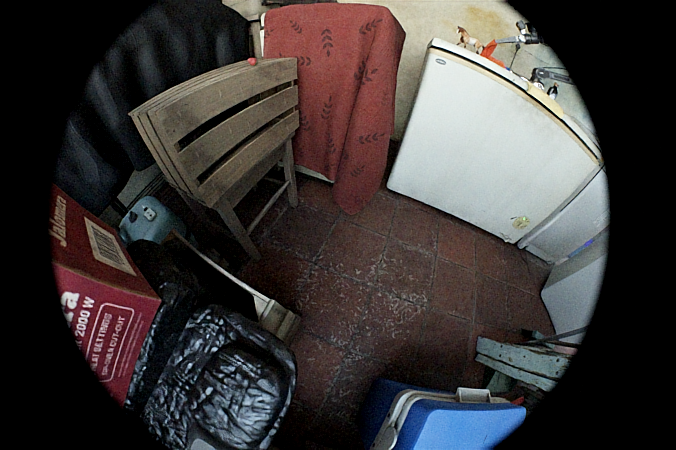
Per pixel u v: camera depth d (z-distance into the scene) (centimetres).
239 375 14.3
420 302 74.0
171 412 10.5
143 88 29.1
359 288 77.8
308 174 105.0
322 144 78.0
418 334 65.3
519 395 35.9
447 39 71.5
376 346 63.0
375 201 108.6
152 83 30.5
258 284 76.1
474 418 17.4
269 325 27.2
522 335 56.9
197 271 26.8
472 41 50.4
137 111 23.1
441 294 75.9
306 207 103.2
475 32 57.1
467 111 56.4
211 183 39.9
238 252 84.4
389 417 27.2
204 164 35.7
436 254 89.3
